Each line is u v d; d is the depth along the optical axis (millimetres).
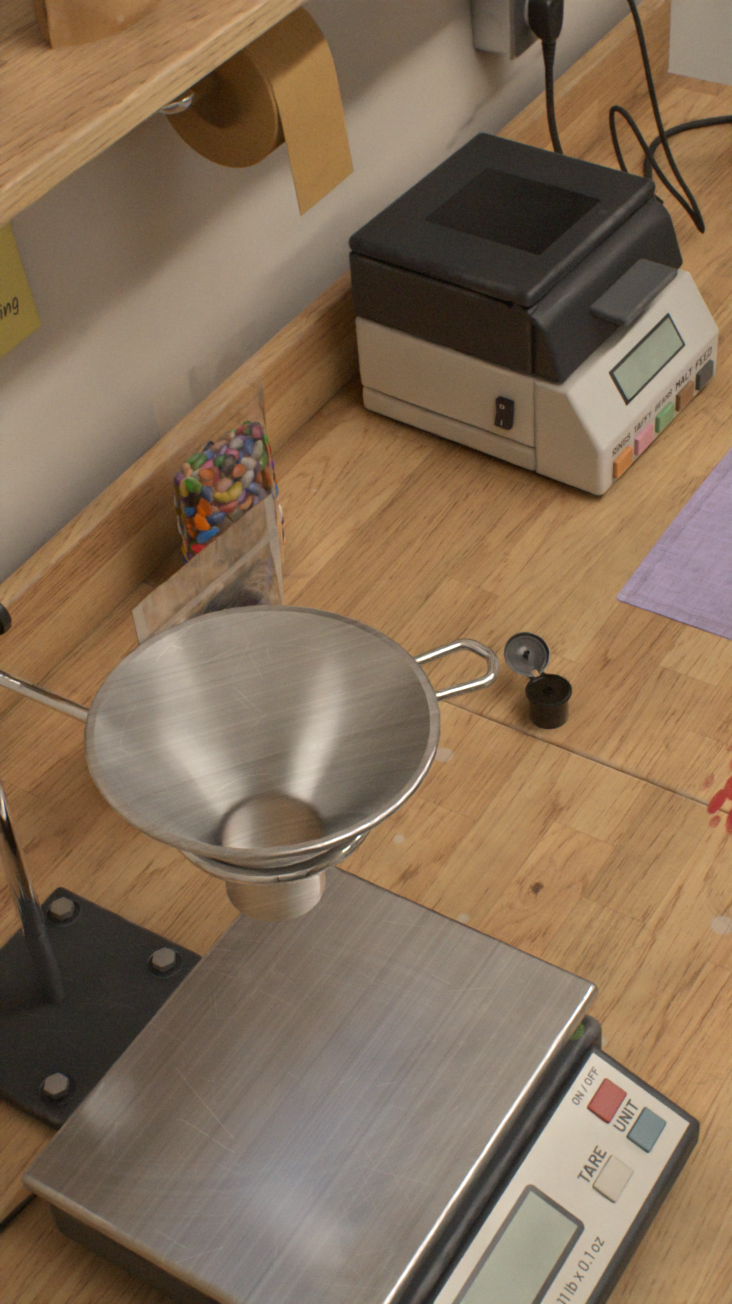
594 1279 982
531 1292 969
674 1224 1037
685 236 1753
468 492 1506
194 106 1272
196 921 1212
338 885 1131
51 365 1337
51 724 1350
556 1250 985
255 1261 958
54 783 1308
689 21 2088
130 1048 1057
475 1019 1055
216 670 900
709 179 1823
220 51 1073
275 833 930
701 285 1693
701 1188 1052
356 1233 966
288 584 1441
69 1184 998
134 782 848
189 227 1423
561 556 1442
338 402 1605
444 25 1644
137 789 846
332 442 1565
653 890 1205
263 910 896
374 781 867
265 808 917
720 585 1405
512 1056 1036
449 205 1492
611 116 1718
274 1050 1049
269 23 1104
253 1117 1019
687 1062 1111
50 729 1347
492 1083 1024
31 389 1327
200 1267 958
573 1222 996
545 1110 1038
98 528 1380
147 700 880
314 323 1544
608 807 1258
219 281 1480
